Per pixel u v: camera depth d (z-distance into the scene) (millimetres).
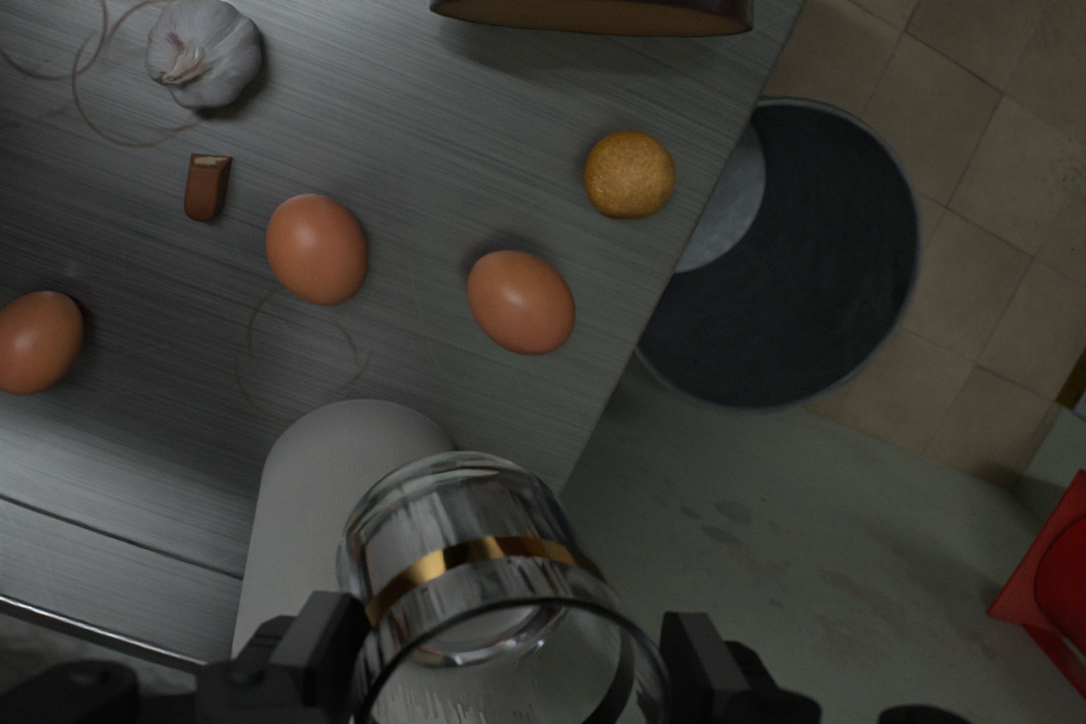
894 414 1593
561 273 504
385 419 497
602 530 862
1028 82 1405
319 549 388
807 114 1087
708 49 471
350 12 440
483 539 151
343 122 459
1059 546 1020
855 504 1234
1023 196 1477
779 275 1303
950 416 1614
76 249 461
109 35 426
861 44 1348
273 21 436
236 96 421
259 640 145
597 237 500
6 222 450
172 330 485
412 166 472
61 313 443
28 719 99
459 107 465
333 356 503
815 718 117
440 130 468
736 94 481
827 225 1233
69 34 422
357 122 460
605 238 500
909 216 1036
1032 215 1493
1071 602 979
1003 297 1542
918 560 1142
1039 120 1431
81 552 498
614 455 1035
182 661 467
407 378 514
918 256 1041
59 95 432
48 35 420
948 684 861
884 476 1414
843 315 1155
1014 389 1615
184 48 393
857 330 1120
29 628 453
